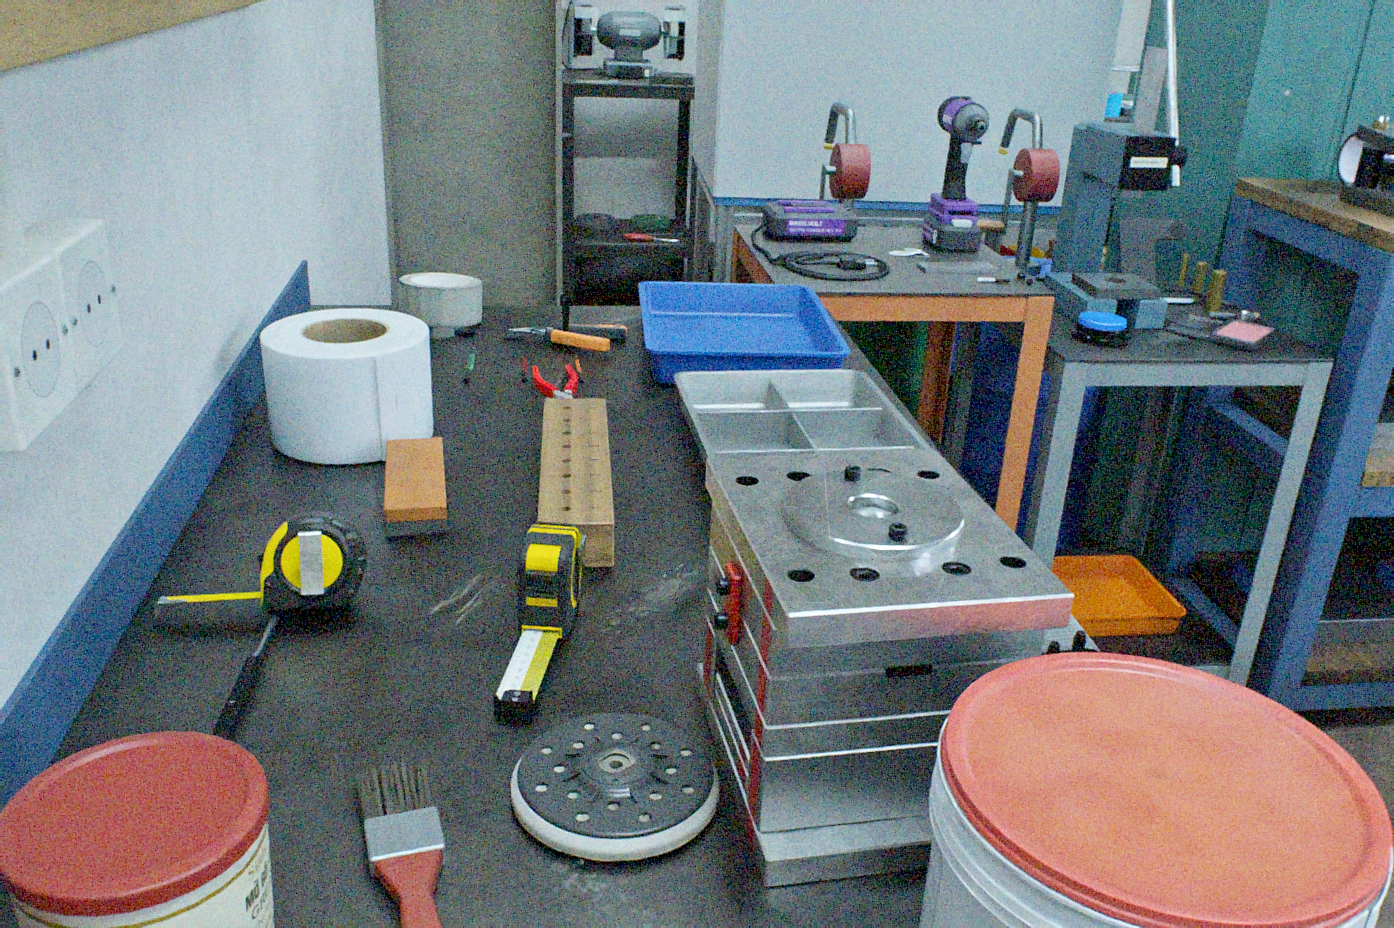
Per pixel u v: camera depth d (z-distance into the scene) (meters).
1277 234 2.125
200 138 1.076
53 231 0.693
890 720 0.638
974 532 0.663
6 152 0.627
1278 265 2.352
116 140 0.856
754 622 0.638
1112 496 2.751
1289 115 2.229
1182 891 0.454
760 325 1.570
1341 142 2.258
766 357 1.341
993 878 0.482
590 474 1.025
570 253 4.274
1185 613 2.190
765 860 0.637
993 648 0.632
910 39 2.803
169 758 0.579
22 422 0.607
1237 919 0.436
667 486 1.106
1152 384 1.876
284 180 1.445
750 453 1.101
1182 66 2.426
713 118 2.908
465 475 1.109
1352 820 0.496
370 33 2.251
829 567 0.618
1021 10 2.798
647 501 1.075
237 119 1.214
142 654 0.818
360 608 0.886
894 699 0.632
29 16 0.605
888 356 2.345
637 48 4.264
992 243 3.600
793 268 1.842
